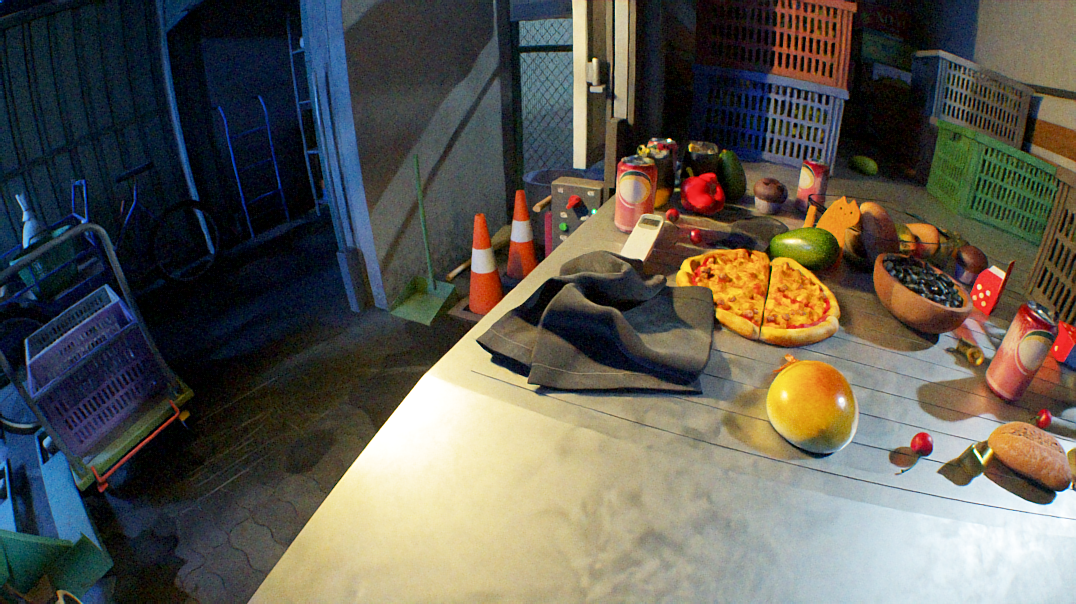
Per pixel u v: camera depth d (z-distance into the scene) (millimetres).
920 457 286
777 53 1033
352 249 1889
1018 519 196
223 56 2491
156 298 2273
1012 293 535
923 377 374
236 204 3088
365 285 2023
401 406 397
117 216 2148
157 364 1198
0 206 1229
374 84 1564
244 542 976
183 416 1232
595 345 444
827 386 315
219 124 2700
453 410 389
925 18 1779
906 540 229
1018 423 249
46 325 1089
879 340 441
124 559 816
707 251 653
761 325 479
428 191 2088
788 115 1234
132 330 1015
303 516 1082
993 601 158
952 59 940
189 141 2385
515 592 260
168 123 2310
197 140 2589
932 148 1176
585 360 426
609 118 1079
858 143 2069
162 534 932
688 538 276
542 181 2647
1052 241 428
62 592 537
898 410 341
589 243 680
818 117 1089
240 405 1465
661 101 1119
